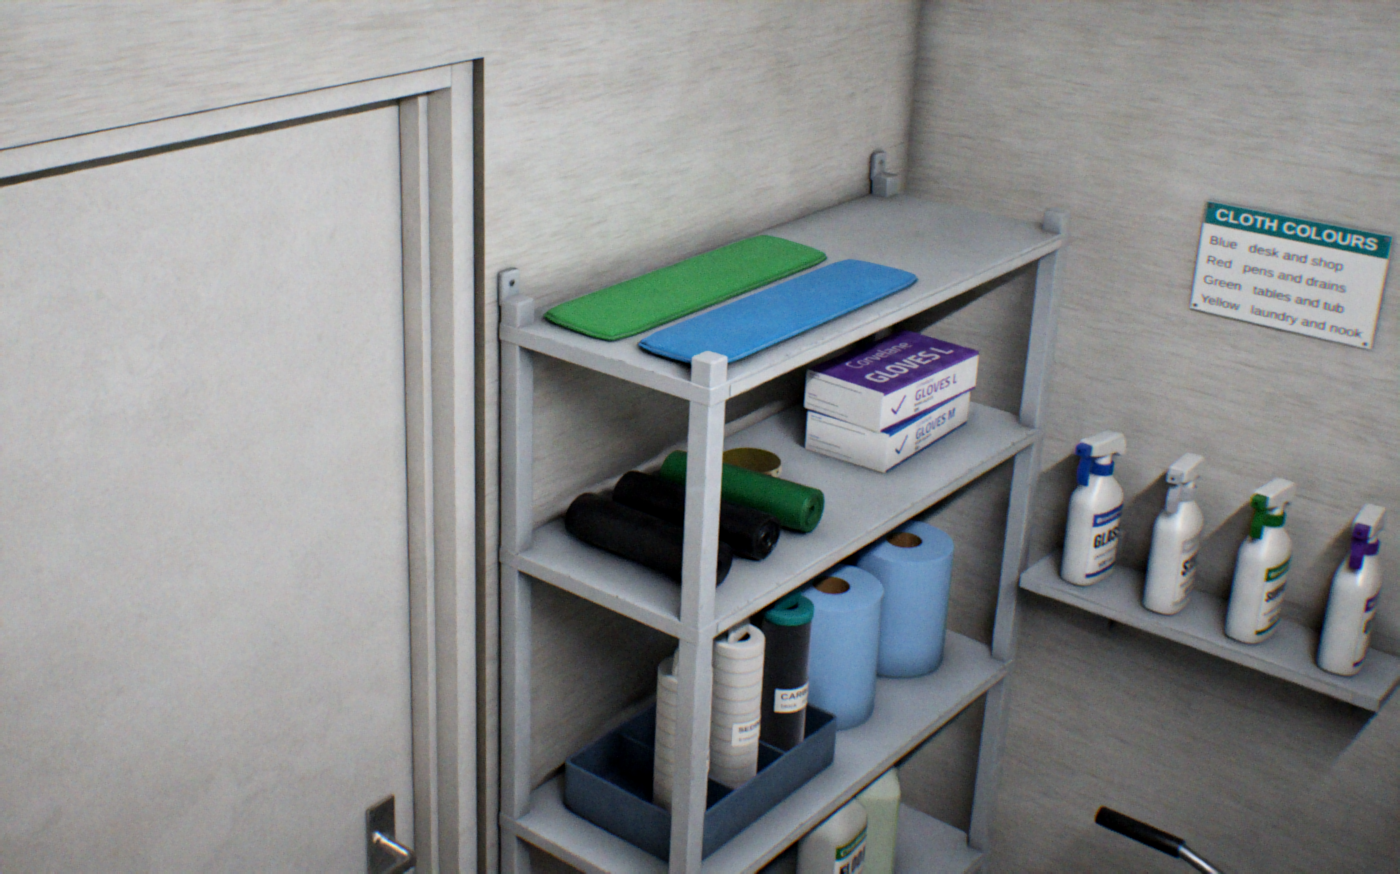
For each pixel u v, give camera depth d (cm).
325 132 170.7
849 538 198.1
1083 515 226.2
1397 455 209.2
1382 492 211.6
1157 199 220.2
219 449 170.9
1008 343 239.9
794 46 214.3
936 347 226.6
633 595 184.6
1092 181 225.3
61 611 161.4
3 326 148.8
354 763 198.5
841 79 224.4
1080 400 235.1
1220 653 216.6
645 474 201.1
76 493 159.2
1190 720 237.3
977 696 237.0
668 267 199.6
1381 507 206.6
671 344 175.8
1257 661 213.6
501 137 178.4
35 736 162.8
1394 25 196.4
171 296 161.6
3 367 149.9
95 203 152.7
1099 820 228.3
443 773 204.9
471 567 195.0
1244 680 230.4
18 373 151.2
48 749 164.4
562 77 183.2
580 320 182.7
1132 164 221.2
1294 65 204.8
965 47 232.0
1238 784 235.2
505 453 190.0
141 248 157.6
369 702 197.7
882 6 227.3
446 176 177.1
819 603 220.6
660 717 196.8
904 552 234.3
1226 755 235.2
